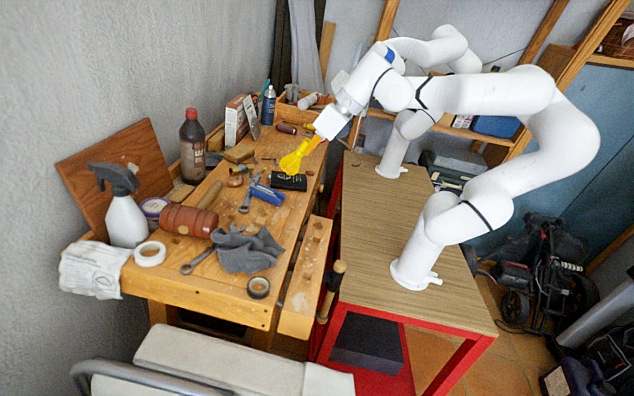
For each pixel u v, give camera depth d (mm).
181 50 1013
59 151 675
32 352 762
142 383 625
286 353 1507
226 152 1131
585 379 1457
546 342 1858
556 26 1856
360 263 1049
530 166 738
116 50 755
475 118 1757
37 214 667
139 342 1252
